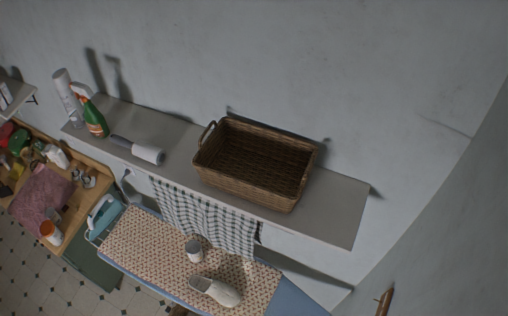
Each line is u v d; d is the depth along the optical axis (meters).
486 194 0.505
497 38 0.467
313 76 0.766
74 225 1.621
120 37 0.938
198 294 1.436
